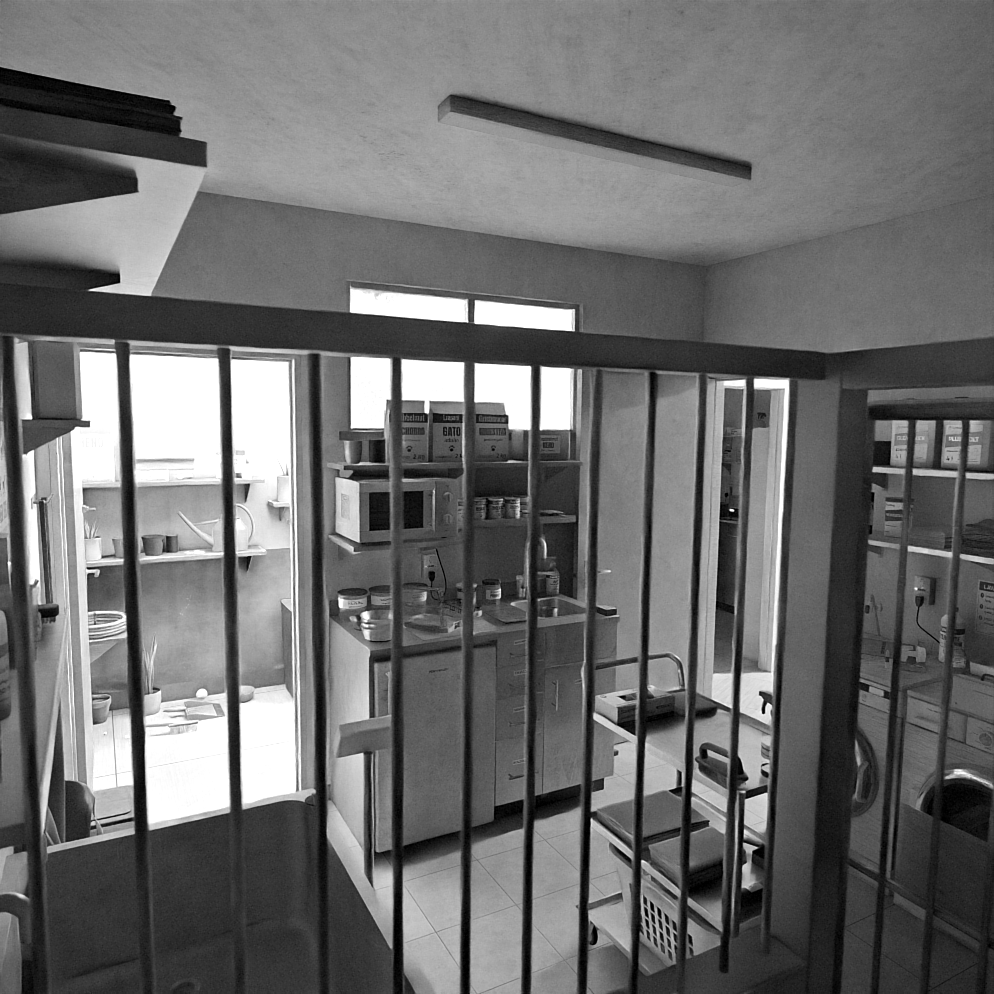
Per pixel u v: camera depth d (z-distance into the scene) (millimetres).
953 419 733
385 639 3092
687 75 2012
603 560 4076
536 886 2933
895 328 3368
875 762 2904
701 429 735
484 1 1671
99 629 4050
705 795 3674
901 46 1847
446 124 2359
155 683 4776
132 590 505
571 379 4081
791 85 2064
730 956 851
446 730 3172
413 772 3117
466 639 632
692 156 2575
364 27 1787
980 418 708
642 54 1902
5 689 943
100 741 4214
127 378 492
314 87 2110
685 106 2207
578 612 3751
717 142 2483
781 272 3910
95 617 4288
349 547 3166
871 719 2903
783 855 870
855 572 819
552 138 2331
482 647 3224
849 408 789
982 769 2512
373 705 3035
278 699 4883
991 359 649
